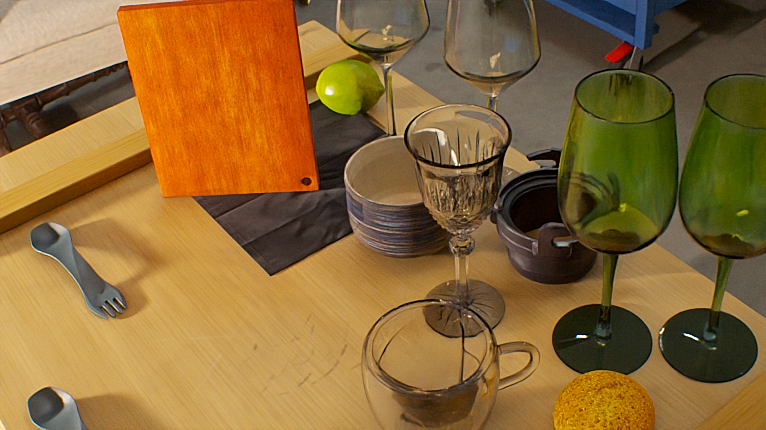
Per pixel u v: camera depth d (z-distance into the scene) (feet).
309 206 3.110
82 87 8.434
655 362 2.527
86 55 5.982
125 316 2.807
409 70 8.195
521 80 7.961
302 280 2.865
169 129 3.030
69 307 2.852
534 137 7.369
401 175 3.008
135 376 2.631
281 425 2.473
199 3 2.759
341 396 2.531
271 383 2.581
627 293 2.723
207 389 2.580
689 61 8.016
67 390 2.609
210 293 2.853
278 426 2.472
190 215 3.128
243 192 3.179
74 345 2.734
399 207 2.679
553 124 7.476
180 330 2.750
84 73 6.042
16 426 2.523
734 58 8.011
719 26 8.415
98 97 8.285
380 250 2.807
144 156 3.328
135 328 2.768
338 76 3.350
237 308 2.799
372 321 2.722
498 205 2.678
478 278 2.816
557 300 2.725
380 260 2.904
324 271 2.887
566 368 2.540
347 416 2.480
